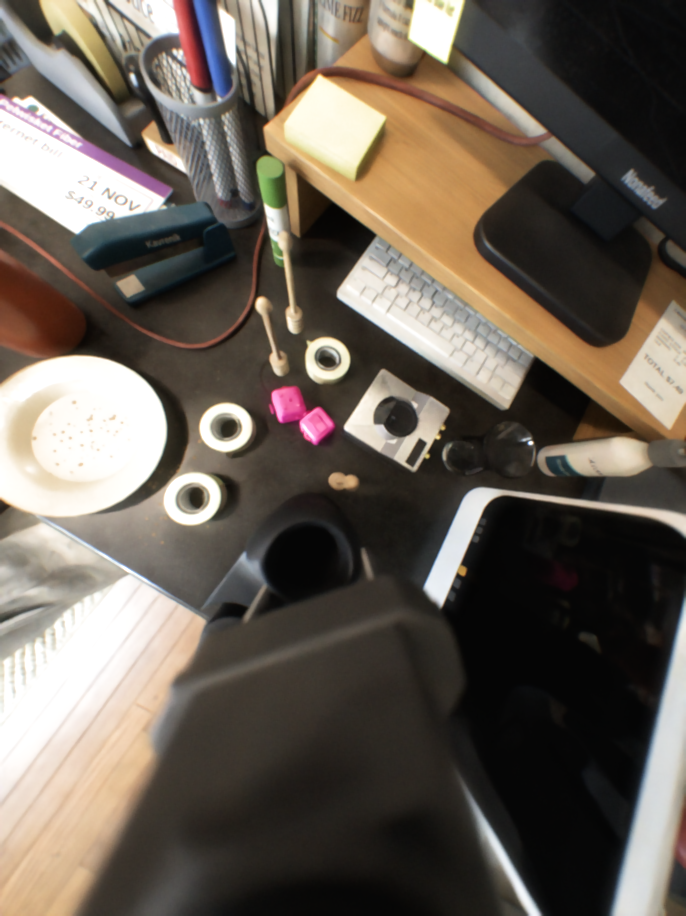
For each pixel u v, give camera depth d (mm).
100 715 793
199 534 244
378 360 299
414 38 185
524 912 347
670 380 248
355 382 291
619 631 130
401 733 52
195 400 259
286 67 290
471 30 169
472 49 175
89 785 768
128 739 797
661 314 259
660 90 148
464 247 228
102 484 225
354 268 296
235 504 253
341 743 53
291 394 243
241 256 287
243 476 258
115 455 236
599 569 150
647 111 156
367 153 215
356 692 63
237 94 205
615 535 152
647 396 241
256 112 306
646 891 93
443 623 85
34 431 228
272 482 262
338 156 205
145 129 267
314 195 277
